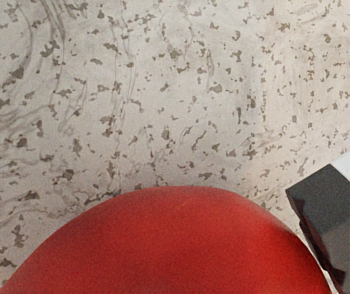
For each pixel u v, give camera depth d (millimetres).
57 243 53
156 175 87
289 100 103
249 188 99
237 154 97
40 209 76
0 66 70
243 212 60
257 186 101
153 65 84
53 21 74
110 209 58
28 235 75
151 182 87
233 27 92
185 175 90
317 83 107
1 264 73
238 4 92
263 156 100
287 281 53
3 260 73
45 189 76
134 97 83
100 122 80
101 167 81
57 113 76
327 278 116
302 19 102
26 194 74
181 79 88
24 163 74
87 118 79
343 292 57
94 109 79
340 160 69
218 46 91
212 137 93
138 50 82
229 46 92
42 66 74
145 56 83
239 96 95
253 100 97
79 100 77
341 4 108
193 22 87
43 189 76
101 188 81
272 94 100
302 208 63
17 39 71
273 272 52
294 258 58
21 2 71
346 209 56
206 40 89
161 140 87
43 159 75
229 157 96
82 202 80
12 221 74
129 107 82
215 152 94
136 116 83
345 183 62
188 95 89
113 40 79
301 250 62
